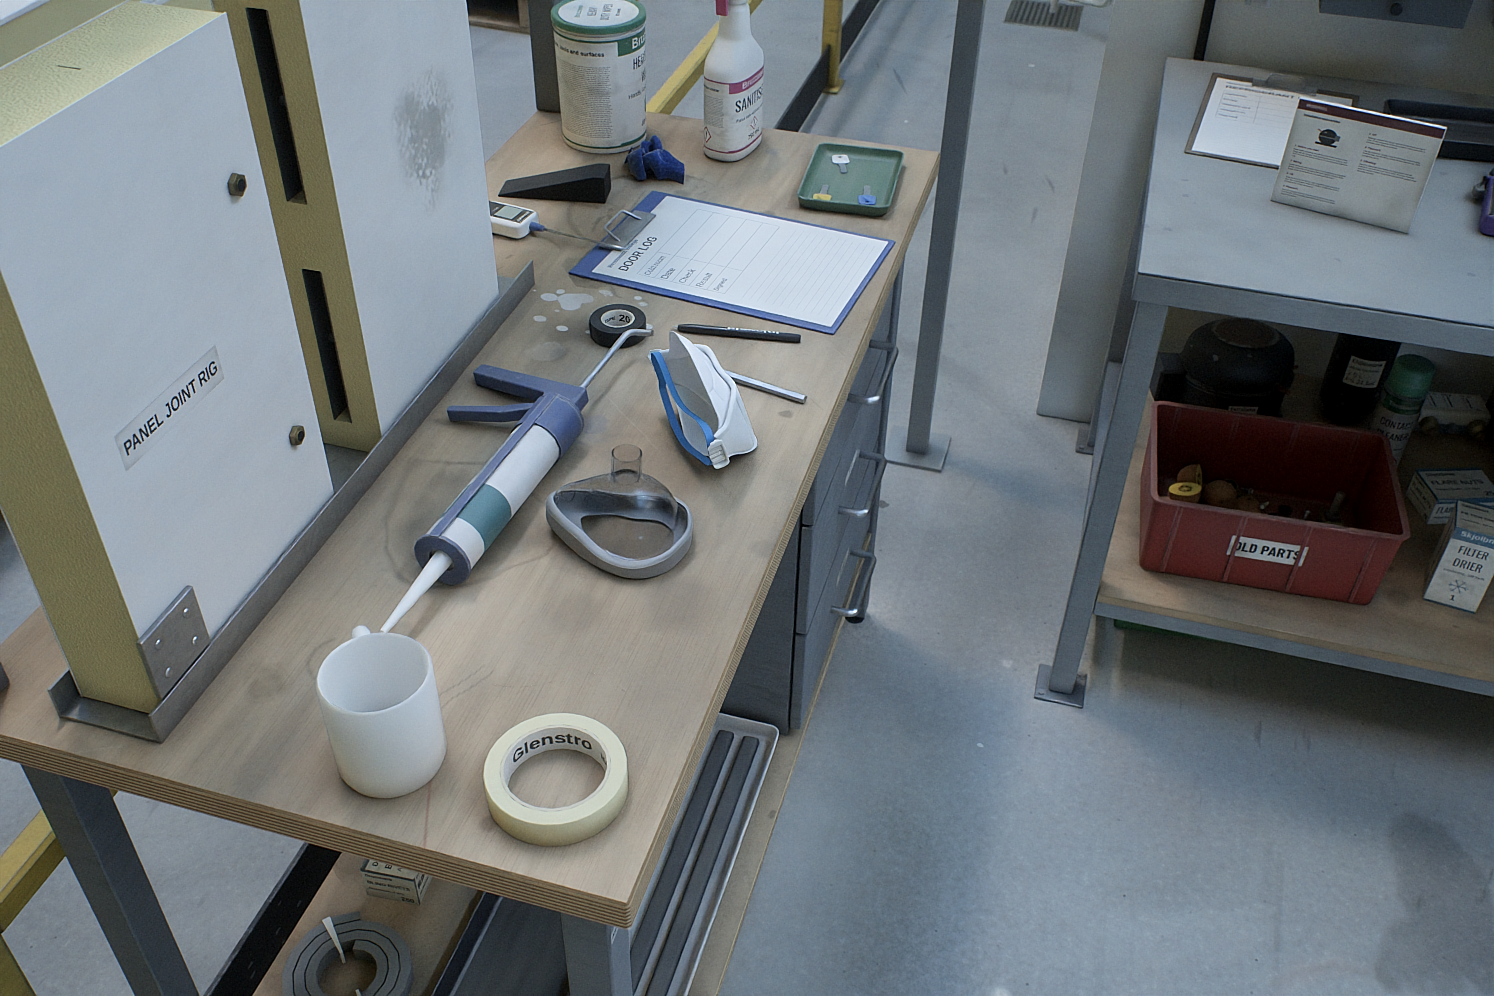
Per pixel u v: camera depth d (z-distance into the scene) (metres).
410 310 1.300
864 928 1.897
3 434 0.892
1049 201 3.614
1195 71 2.252
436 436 1.340
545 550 1.212
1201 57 2.295
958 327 3.120
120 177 0.879
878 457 1.910
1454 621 2.056
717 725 1.887
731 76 1.746
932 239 2.436
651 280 1.572
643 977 1.591
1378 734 2.187
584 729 1.019
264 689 1.078
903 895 1.939
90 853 1.179
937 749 2.149
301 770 1.016
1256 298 1.712
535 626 1.138
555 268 1.599
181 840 1.993
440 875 0.975
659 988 1.566
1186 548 2.084
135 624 0.984
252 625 1.125
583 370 1.434
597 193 1.718
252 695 1.073
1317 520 2.201
